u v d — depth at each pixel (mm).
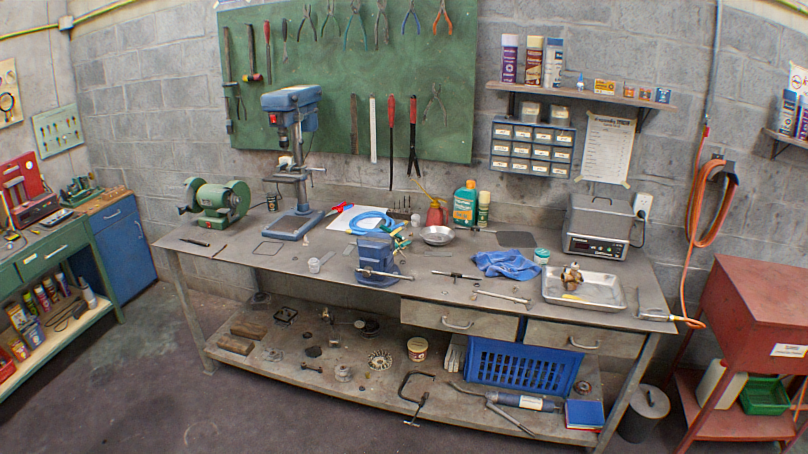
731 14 1173
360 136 1918
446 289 1439
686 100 1413
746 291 1283
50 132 2258
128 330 2462
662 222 1681
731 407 1548
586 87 1539
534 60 1441
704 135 1423
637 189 1655
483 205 1824
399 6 1583
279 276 2549
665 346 1947
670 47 1342
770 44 1151
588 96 1398
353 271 1550
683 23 1276
